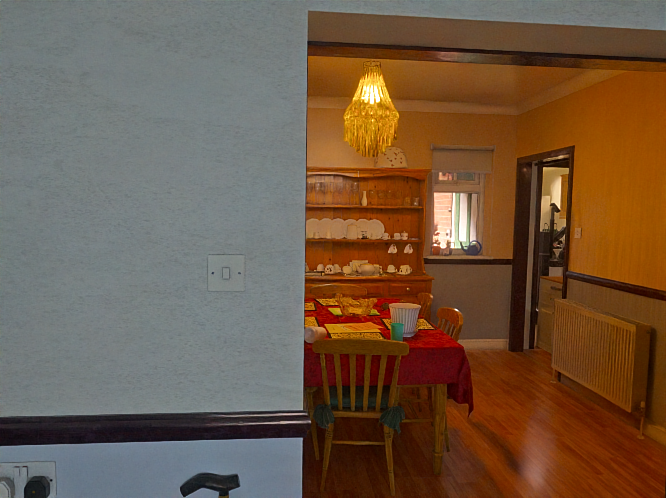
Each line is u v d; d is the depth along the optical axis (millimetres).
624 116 3672
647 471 2921
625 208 3653
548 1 1192
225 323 1179
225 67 1132
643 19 1218
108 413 1169
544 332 5499
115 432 1157
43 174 1113
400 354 2522
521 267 5345
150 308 1159
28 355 1141
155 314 1161
